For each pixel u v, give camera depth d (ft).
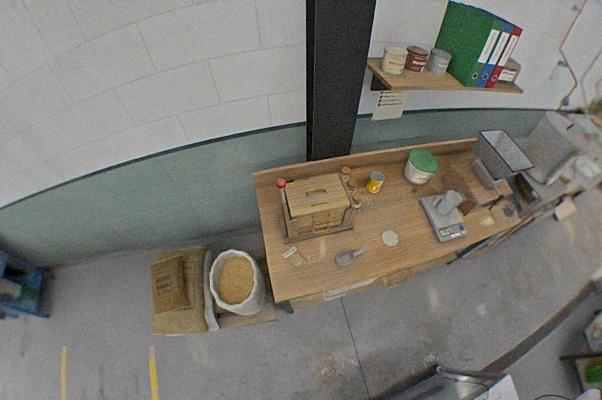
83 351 4.653
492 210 3.467
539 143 3.274
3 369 3.620
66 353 4.517
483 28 2.008
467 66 2.504
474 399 2.323
